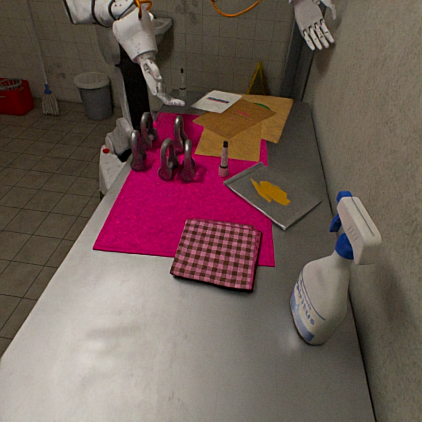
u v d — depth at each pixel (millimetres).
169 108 1142
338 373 477
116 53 1230
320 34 970
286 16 2319
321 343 500
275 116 1125
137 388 449
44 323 515
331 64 988
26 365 465
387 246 481
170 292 569
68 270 595
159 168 787
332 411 438
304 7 947
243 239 649
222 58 2604
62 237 1790
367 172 595
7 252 1693
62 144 2530
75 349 486
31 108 2947
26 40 2743
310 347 505
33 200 2014
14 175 2199
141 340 501
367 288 531
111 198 755
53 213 1933
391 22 575
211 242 639
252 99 1228
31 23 2501
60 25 2608
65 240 1775
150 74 819
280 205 749
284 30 2387
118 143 1676
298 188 805
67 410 425
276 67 2592
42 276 1590
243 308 552
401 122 489
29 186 2117
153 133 920
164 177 804
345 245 381
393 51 551
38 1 2500
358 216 362
